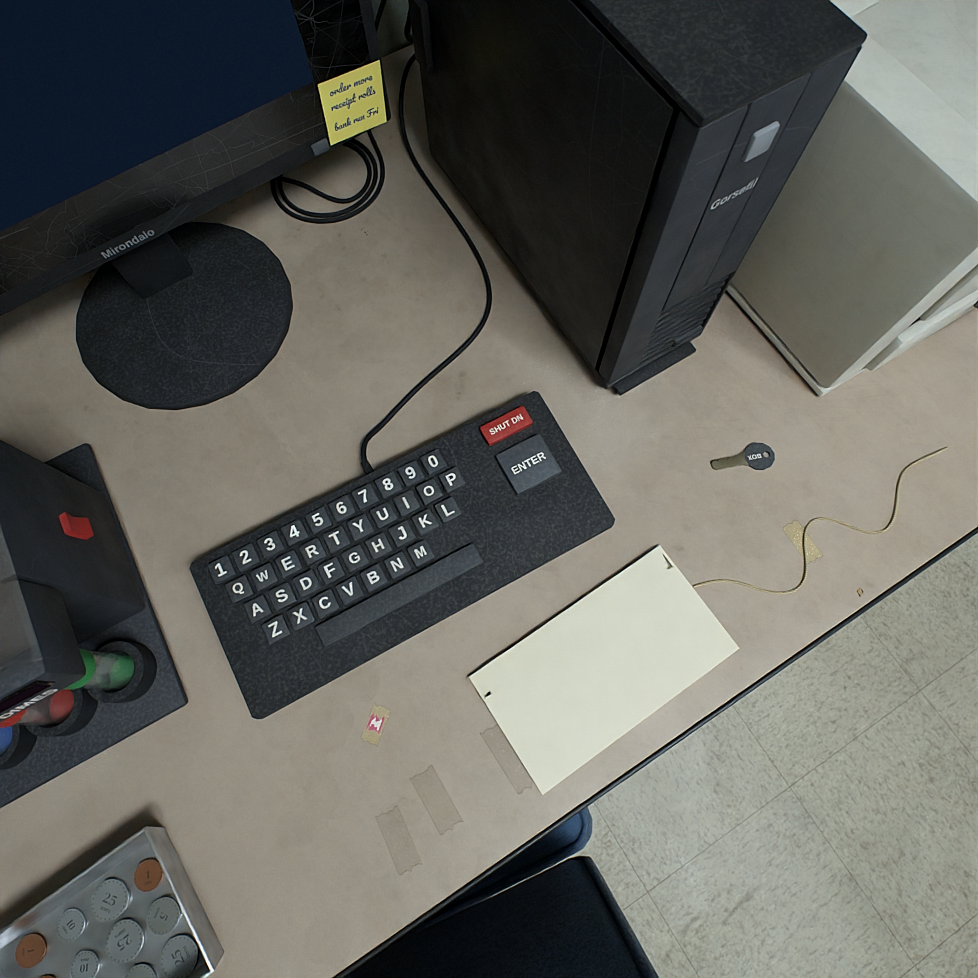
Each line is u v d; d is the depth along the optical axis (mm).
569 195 406
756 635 467
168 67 382
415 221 592
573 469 495
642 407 528
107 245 454
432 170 612
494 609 475
